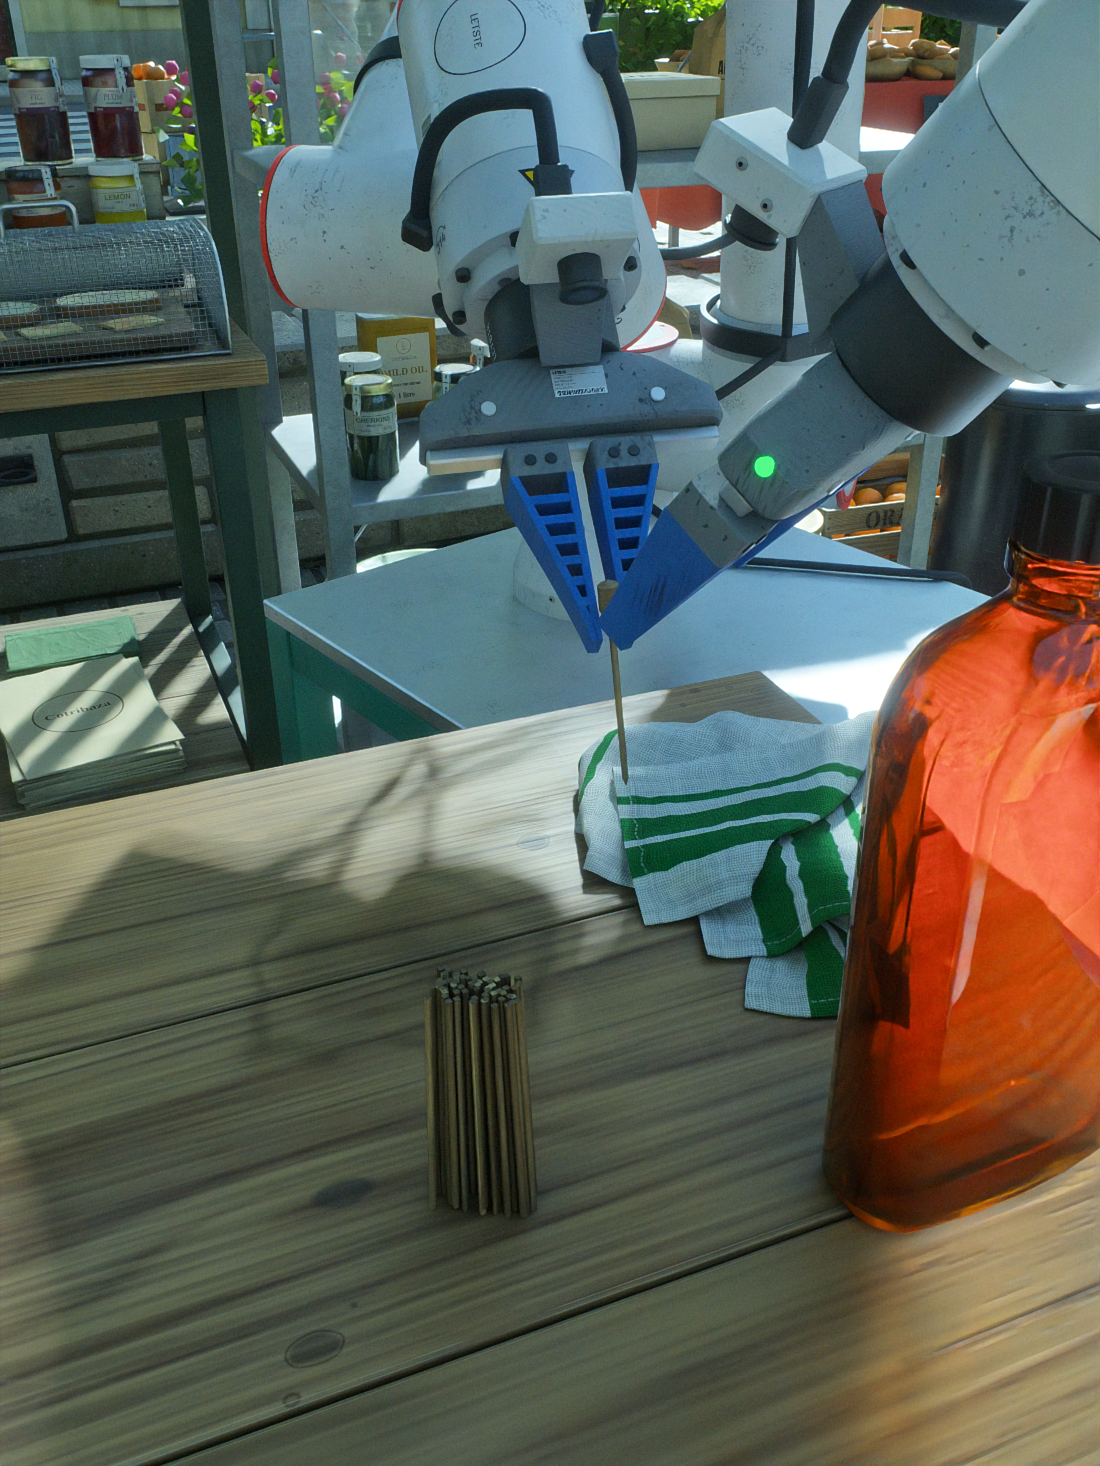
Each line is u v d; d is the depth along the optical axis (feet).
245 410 7.353
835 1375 1.124
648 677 3.270
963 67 6.115
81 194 6.144
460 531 10.519
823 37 2.753
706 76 6.174
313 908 1.696
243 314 7.125
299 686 3.739
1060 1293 1.192
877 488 10.381
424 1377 1.126
